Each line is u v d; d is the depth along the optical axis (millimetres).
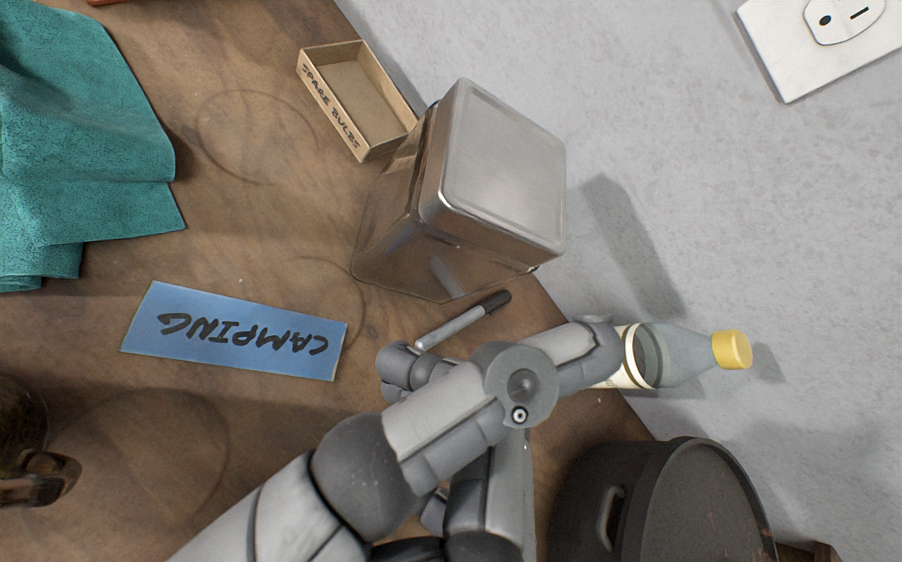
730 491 381
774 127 243
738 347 281
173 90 287
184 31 303
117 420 222
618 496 312
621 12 256
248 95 319
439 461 65
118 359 229
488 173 219
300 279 303
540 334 82
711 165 278
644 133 293
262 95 326
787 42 214
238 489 245
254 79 326
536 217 233
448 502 74
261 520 57
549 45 297
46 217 214
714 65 243
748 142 256
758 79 234
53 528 197
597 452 397
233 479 245
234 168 297
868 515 378
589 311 448
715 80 247
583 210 369
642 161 307
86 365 220
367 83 394
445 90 384
